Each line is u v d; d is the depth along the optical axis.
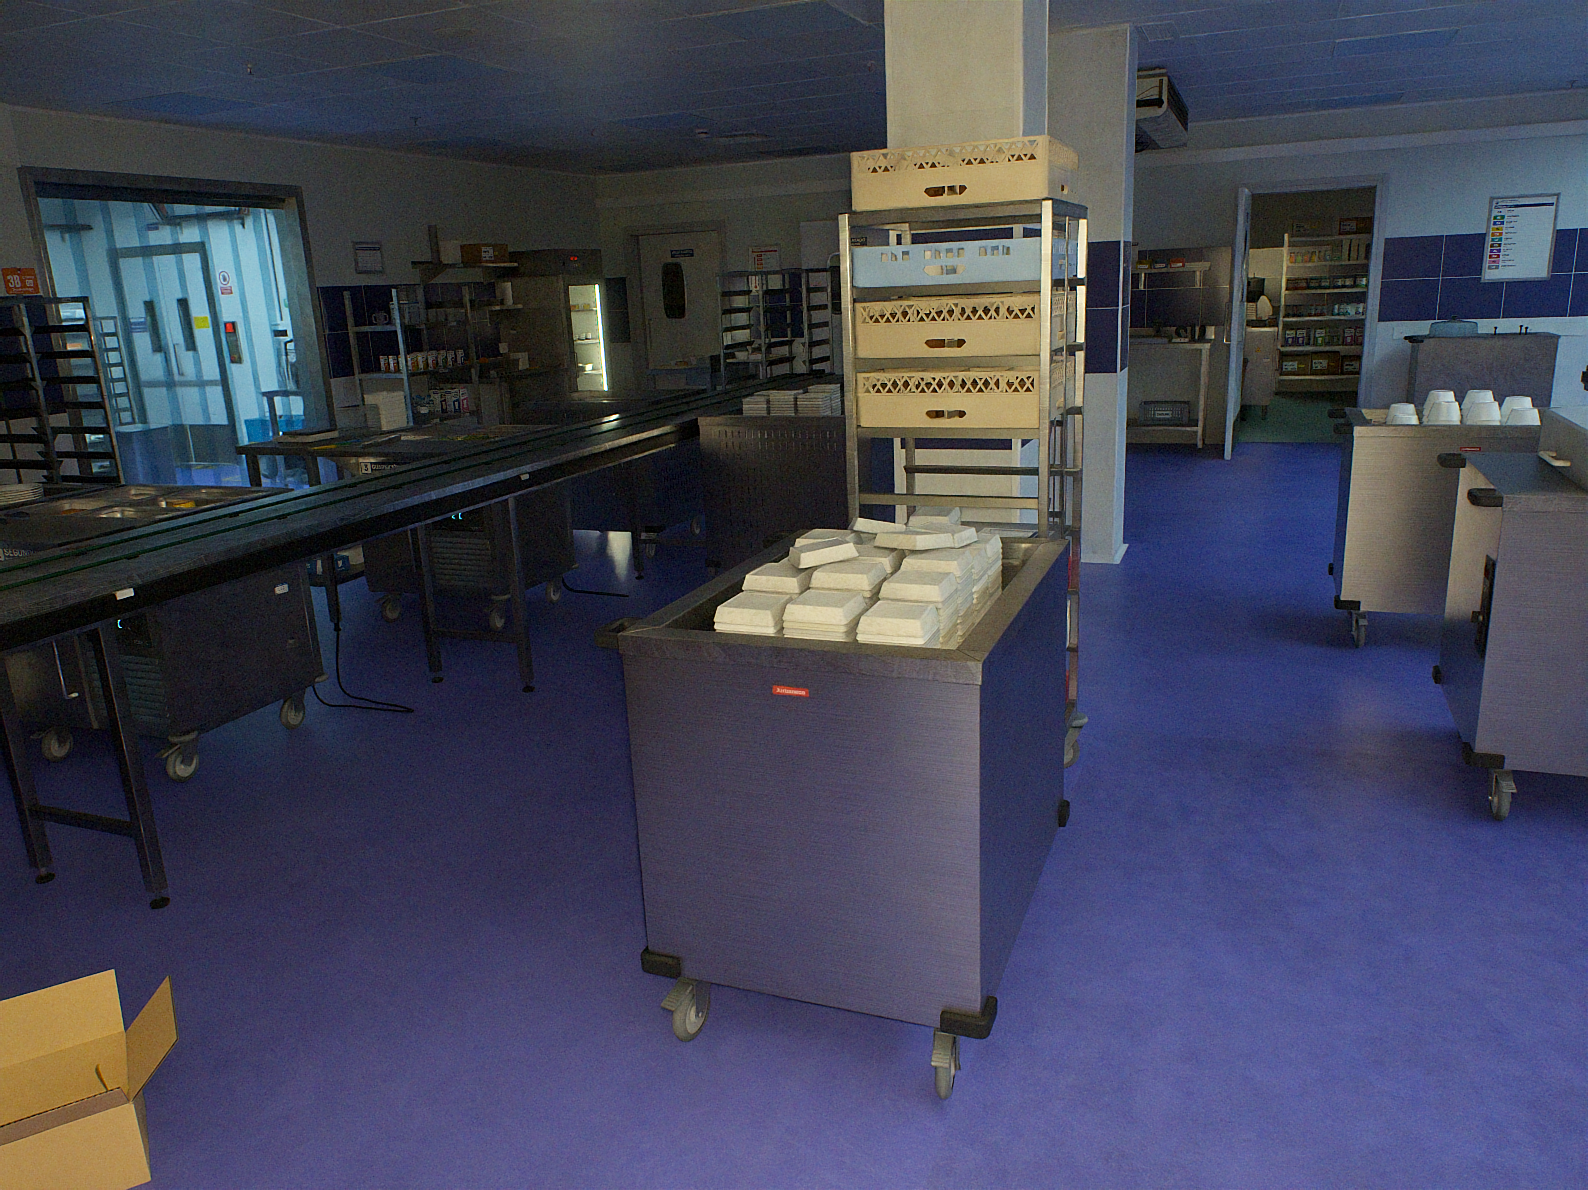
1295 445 9.822
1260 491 7.942
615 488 6.742
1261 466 8.900
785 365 11.449
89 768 4.062
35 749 4.265
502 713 4.408
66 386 6.623
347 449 5.196
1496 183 8.892
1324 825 3.236
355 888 3.143
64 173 6.537
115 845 3.464
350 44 5.177
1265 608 5.274
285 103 6.602
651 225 11.581
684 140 9.157
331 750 4.123
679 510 6.953
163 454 9.642
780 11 4.922
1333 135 9.209
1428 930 2.710
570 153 9.651
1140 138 7.819
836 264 10.990
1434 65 7.176
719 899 2.295
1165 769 3.644
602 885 3.098
